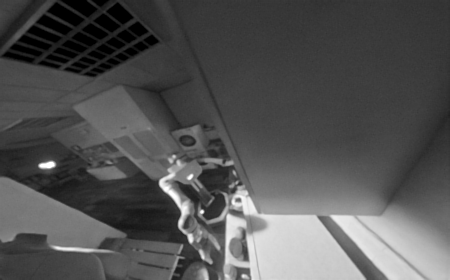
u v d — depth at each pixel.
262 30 0.107
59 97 1.455
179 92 2.243
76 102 1.737
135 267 0.832
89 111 1.838
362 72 0.115
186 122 2.618
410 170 0.171
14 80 0.958
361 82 0.119
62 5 0.554
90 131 3.220
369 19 0.095
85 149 3.583
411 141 0.147
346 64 0.113
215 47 0.119
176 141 2.311
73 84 1.243
